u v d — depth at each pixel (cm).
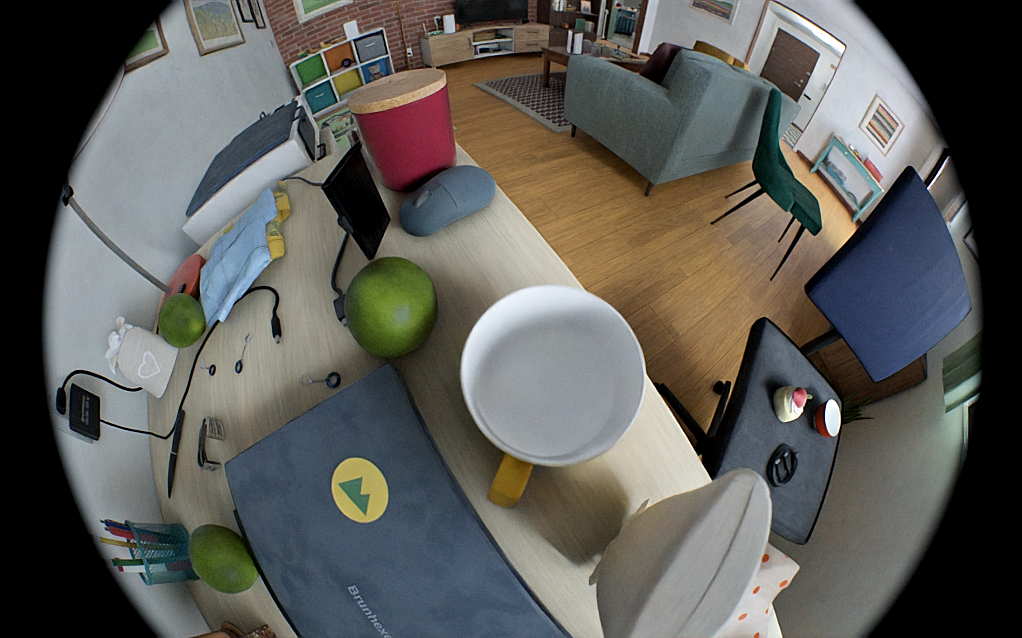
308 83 180.8
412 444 16.6
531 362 21.0
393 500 15.1
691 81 69.1
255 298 24.3
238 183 36.6
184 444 16.4
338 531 13.8
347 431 16.8
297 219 29.2
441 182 25.0
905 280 14.9
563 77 188.1
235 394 19.7
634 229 125.8
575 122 142.4
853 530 22.4
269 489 14.4
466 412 20.0
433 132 24.1
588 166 146.6
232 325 22.9
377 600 11.8
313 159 50.1
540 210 129.6
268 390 20.1
